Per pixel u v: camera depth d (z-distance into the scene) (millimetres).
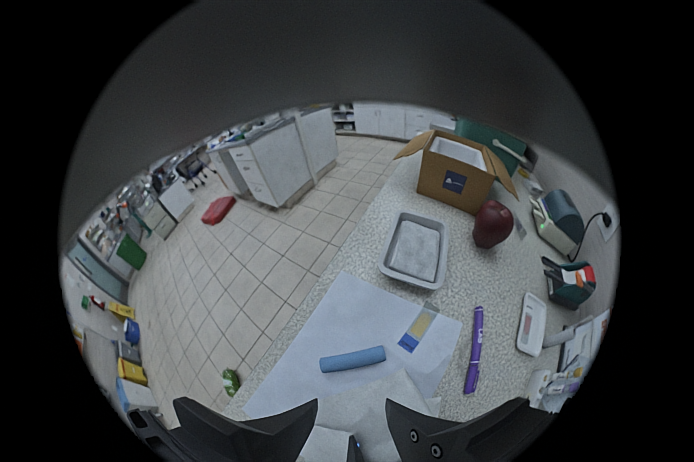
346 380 155
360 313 210
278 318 1034
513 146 226
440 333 170
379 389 132
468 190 250
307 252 1352
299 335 201
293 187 1685
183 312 1097
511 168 277
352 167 2115
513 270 186
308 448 84
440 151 378
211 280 1310
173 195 1980
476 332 146
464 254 233
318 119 1545
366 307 214
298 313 222
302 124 1353
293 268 1276
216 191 2603
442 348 156
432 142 334
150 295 1269
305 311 223
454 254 237
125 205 1576
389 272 210
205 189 2904
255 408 127
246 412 120
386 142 2612
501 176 191
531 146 344
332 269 259
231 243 1579
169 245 1891
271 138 1188
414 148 284
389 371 155
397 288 223
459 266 222
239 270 1339
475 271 210
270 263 1338
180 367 711
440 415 94
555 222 140
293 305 1085
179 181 1999
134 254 1559
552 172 214
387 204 332
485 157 256
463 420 73
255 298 1149
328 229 1473
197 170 2950
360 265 256
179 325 1002
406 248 236
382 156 2240
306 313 220
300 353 184
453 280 211
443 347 157
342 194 1759
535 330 102
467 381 110
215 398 595
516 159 244
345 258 268
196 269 1432
